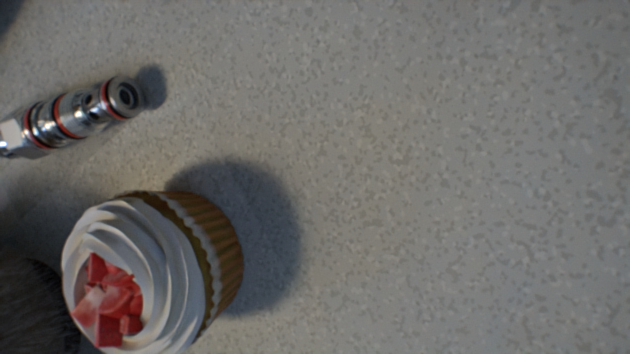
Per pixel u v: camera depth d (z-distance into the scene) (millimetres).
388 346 232
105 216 235
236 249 253
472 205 207
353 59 219
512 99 195
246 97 244
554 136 191
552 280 199
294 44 230
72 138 274
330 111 227
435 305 220
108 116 263
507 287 206
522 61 192
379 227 225
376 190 223
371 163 223
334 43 222
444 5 201
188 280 225
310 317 247
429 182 213
